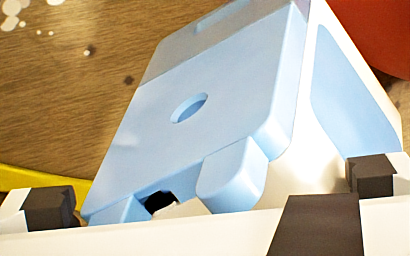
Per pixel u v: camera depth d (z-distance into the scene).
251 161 0.167
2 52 0.296
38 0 0.299
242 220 0.139
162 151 0.194
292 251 0.106
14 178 0.307
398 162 0.185
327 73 0.221
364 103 0.240
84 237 0.137
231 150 0.172
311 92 0.203
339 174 0.195
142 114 0.223
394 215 0.136
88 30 0.314
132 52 0.329
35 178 0.312
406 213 0.136
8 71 0.299
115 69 0.326
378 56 0.377
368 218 0.136
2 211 0.175
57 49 0.309
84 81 0.319
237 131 0.177
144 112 0.223
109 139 0.333
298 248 0.107
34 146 0.313
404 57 0.357
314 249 0.106
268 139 0.173
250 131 0.174
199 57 0.232
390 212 0.137
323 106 0.206
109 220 0.180
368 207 0.140
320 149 0.191
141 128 0.215
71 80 0.315
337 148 0.201
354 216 0.126
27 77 0.304
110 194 0.192
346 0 0.363
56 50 0.308
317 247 0.107
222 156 0.172
